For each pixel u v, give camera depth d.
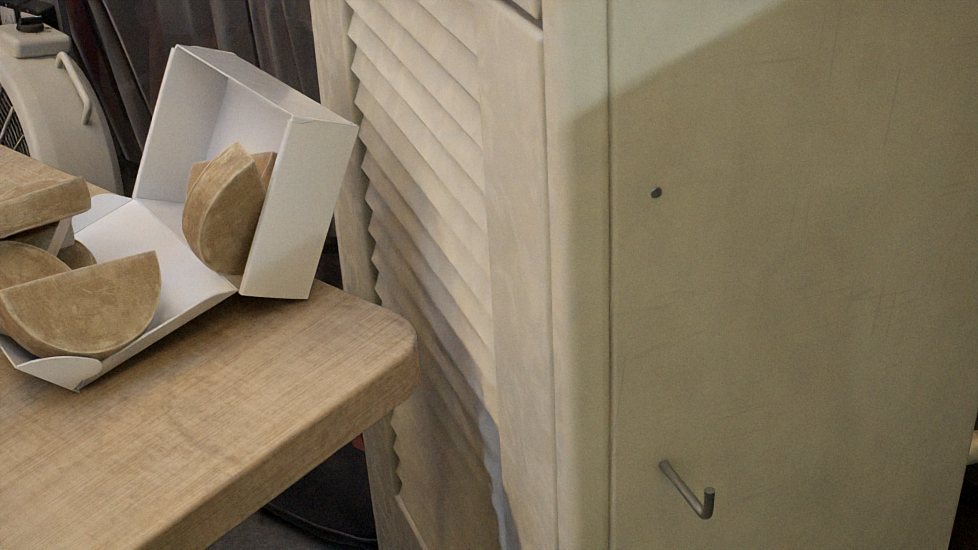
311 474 1.889
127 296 0.984
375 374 0.980
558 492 0.892
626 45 0.722
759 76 0.766
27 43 1.886
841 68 0.786
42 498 0.868
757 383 0.889
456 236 1.018
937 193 0.870
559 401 0.845
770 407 0.906
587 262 0.784
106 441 0.921
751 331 0.863
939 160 0.856
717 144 0.778
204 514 0.869
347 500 1.852
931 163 0.854
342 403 0.955
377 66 1.099
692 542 0.944
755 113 0.778
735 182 0.797
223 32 2.800
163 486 0.877
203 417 0.941
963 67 0.824
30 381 0.987
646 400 0.856
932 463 1.013
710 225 0.806
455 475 1.200
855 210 0.847
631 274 0.801
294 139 0.999
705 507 0.834
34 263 0.981
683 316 0.833
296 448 0.928
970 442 1.022
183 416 0.943
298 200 1.023
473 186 0.945
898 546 1.051
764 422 0.911
